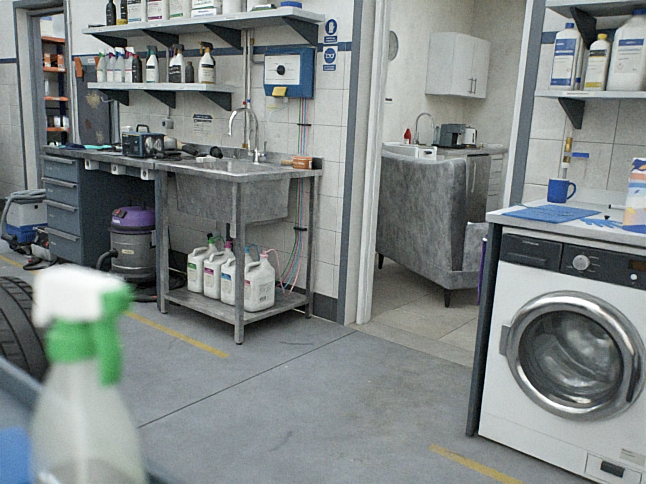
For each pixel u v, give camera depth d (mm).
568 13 2222
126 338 3050
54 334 390
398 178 4059
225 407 2394
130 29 3790
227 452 2082
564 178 2444
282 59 3241
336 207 3296
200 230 4109
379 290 4095
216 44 3734
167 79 4060
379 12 3030
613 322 1833
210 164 3441
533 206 2238
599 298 1896
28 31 5450
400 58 5685
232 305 3250
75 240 3916
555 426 2048
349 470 2010
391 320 3505
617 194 2341
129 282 3739
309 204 3327
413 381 2710
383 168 4247
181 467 1983
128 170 3581
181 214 4223
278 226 3611
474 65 6271
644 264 1788
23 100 5569
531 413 2098
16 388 734
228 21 3241
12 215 4566
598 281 1889
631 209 1779
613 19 2278
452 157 5699
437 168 3564
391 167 4127
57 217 4089
